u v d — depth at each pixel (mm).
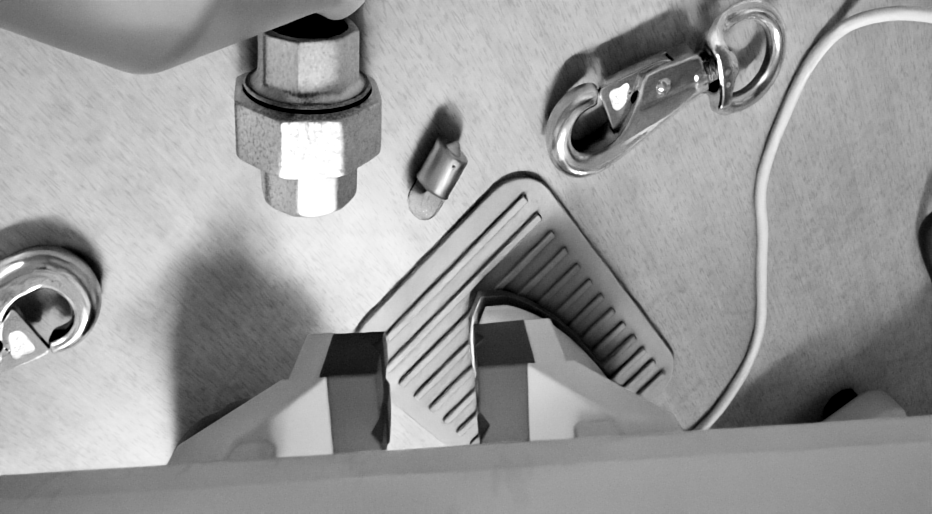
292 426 93
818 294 364
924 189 350
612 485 59
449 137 263
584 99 255
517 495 58
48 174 229
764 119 301
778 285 352
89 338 260
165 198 244
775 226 333
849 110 312
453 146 253
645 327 335
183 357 275
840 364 398
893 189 344
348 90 205
